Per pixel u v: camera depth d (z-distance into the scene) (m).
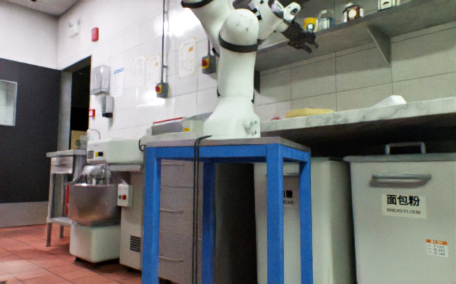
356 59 2.011
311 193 1.292
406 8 1.567
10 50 4.868
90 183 4.068
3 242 3.590
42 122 4.871
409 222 1.060
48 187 4.874
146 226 0.999
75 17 4.725
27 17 5.039
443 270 0.994
